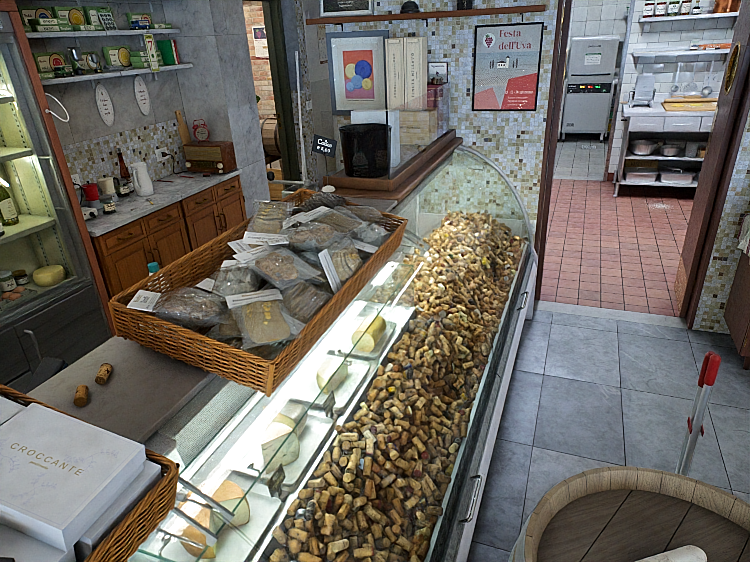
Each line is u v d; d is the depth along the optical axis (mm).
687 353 3164
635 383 2931
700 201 3348
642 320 3520
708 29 5520
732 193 2996
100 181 3294
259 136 4316
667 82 5832
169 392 1115
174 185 3682
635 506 1168
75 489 719
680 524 1125
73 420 815
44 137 2597
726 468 2372
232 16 3835
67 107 3141
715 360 1540
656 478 1194
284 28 5173
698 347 3216
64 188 2713
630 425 2636
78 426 807
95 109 3316
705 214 3179
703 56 5627
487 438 1982
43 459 751
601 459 2445
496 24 3025
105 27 3231
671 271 4155
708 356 1592
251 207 4325
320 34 5862
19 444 766
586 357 3169
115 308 1172
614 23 8190
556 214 5466
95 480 734
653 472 1193
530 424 2671
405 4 3070
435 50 3218
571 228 5088
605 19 8209
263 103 8302
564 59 3090
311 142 5654
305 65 5352
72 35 2860
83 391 1097
